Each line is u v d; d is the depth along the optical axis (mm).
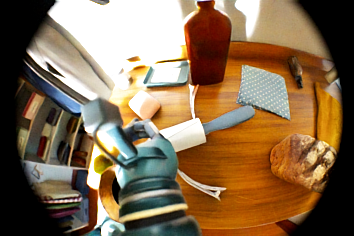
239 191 142
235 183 151
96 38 244
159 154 88
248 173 152
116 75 276
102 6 151
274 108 183
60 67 202
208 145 197
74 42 232
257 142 172
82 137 1322
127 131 148
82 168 991
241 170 159
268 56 242
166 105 264
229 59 288
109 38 254
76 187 948
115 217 91
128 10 180
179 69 305
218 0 150
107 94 453
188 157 196
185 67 307
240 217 117
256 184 138
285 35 164
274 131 168
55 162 699
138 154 80
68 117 1096
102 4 135
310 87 170
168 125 238
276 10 118
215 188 149
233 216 122
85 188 953
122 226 183
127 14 190
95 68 381
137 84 333
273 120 178
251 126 189
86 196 964
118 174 81
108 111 50
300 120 153
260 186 133
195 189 165
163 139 108
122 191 57
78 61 283
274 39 192
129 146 72
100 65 367
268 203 112
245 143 179
